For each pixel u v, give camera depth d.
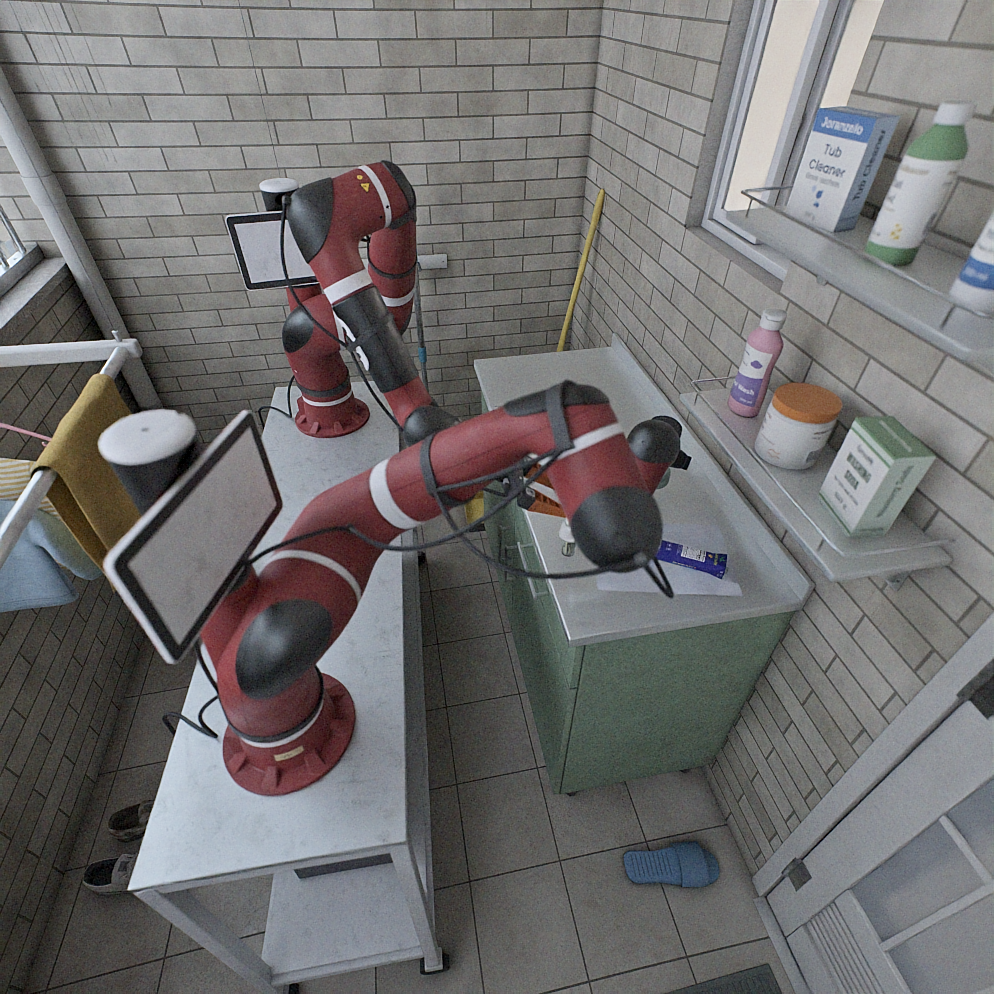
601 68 1.868
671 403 1.662
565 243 2.245
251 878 1.571
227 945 1.053
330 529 0.757
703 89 1.333
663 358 1.677
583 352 1.992
